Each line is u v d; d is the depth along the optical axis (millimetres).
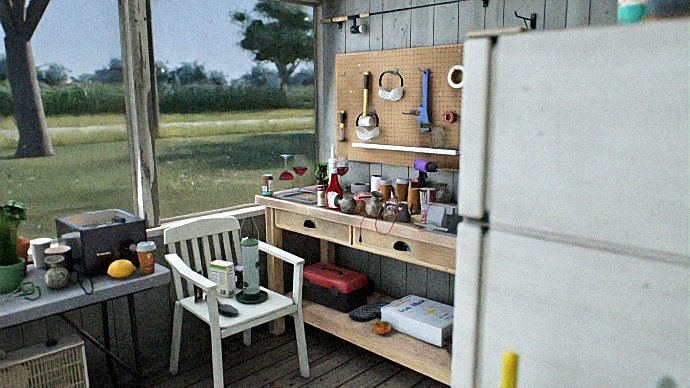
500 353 1112
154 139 2572
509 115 1024
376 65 2982
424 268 2972
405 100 2873
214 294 2223
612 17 2104
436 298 2941
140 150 2525
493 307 1109
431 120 2771
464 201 1124
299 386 2576
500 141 1045
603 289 941
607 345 950
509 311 1084
